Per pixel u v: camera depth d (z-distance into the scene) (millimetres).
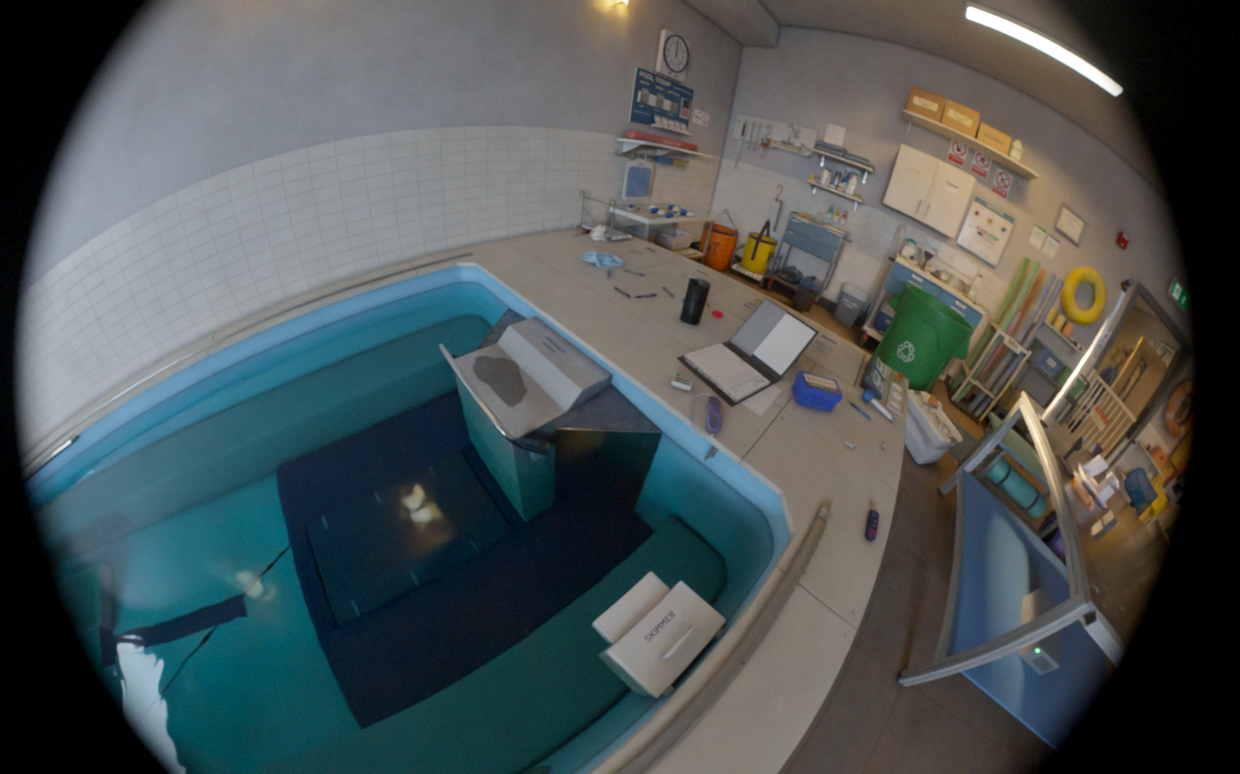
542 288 1595
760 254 3089
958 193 1508
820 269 3028
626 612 630
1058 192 787
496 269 1742
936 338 1520
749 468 875
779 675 432
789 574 604
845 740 456
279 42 558
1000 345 1572
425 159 1506
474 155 1693
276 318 1174
